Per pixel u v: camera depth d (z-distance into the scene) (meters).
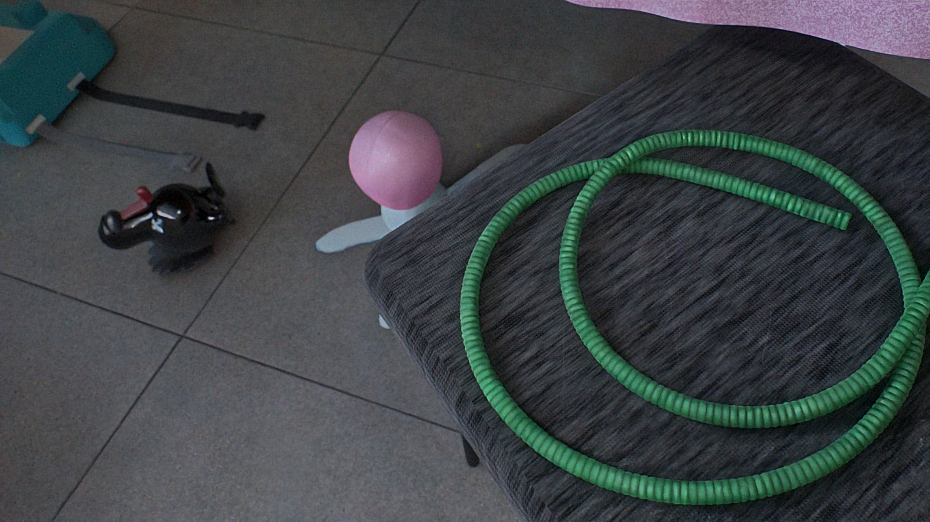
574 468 0.440
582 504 0.437
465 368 0.498
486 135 1.256
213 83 1.410
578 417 0.470
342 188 1.216
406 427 0.956
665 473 0.443
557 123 1.257
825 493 0.427
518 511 0.454
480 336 0.501
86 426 1.003
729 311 0.504
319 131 1.302
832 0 0.487
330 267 1.122
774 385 0.469
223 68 1.434
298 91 1.372
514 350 0.502
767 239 0.536
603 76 1.315
